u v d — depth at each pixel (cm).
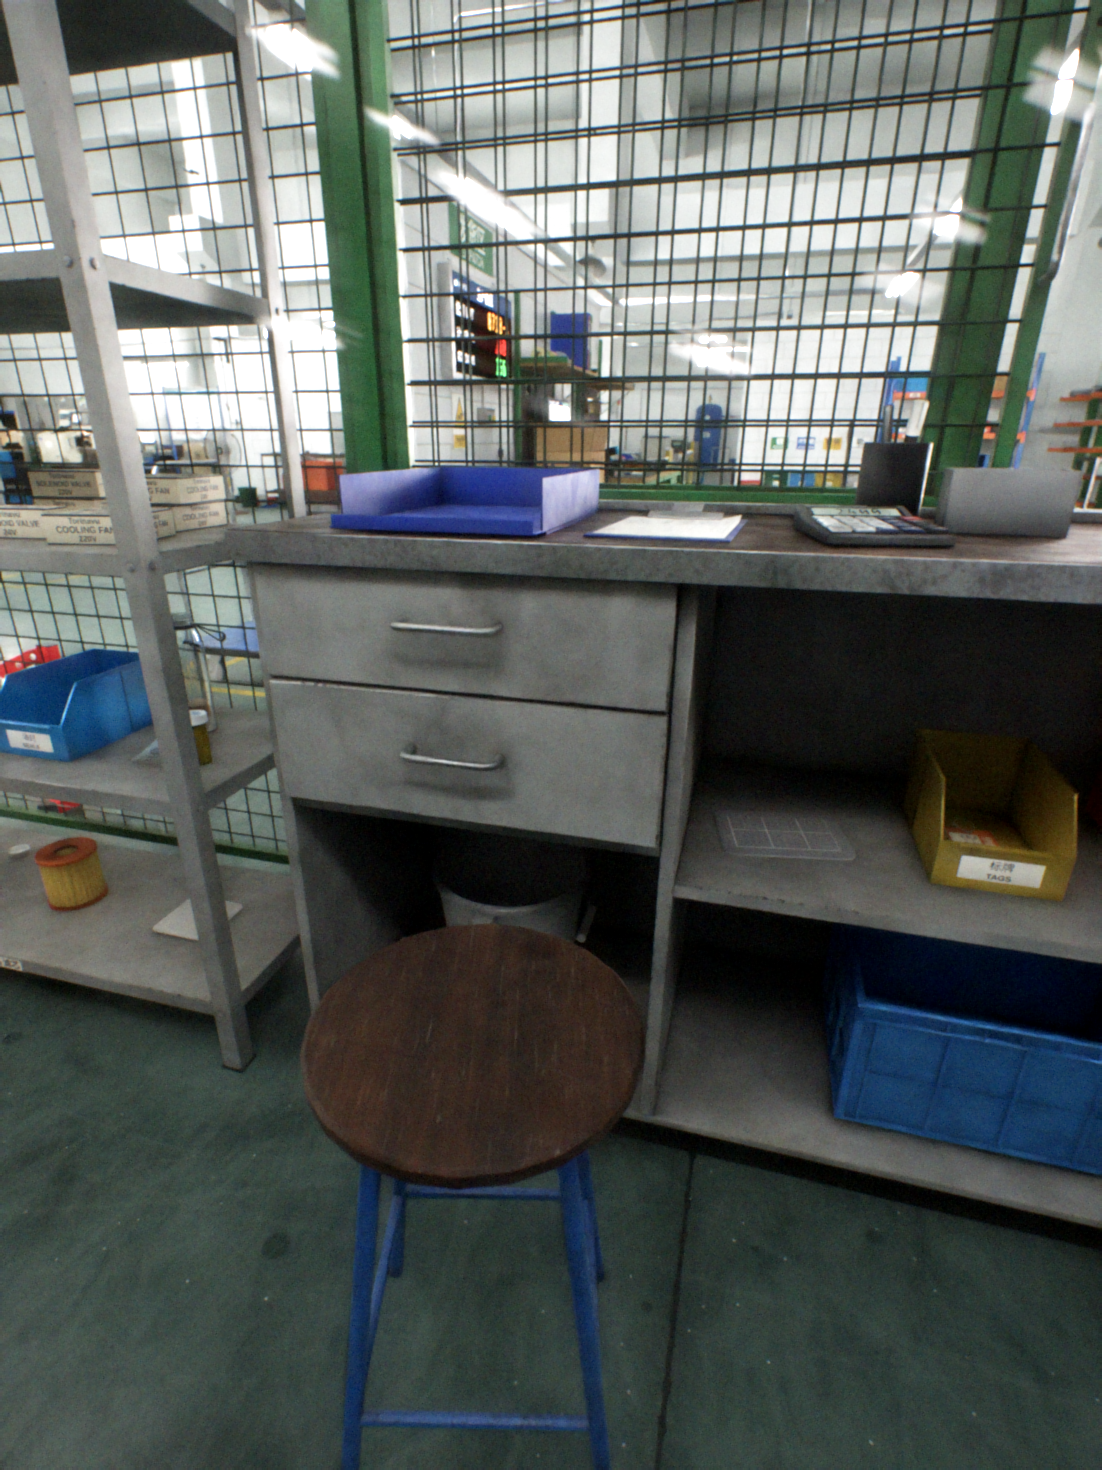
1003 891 94.2
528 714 90.5
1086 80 85.0
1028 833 104.5
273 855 169.5
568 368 438.2
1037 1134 102.6
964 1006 130.1
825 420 108.8
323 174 114.5
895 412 979.4
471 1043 64.0
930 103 90.1
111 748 132.6
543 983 71.1
